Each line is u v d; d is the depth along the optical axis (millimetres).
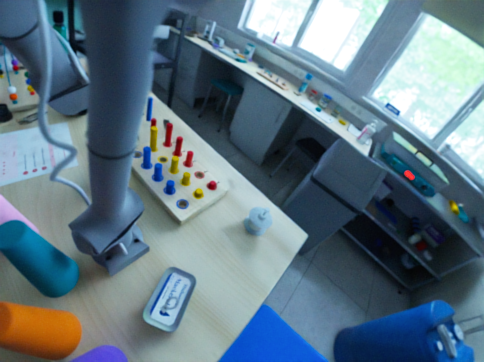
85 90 290
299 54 1869
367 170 993
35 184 347
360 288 1365
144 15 78
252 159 2037
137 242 363
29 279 193
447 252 1366
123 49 88
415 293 1439
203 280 370
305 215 1190
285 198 1801
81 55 1456
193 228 446
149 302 282
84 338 225
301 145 1613
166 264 364
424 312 645
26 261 172
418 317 652
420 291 1342
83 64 788
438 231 1408
